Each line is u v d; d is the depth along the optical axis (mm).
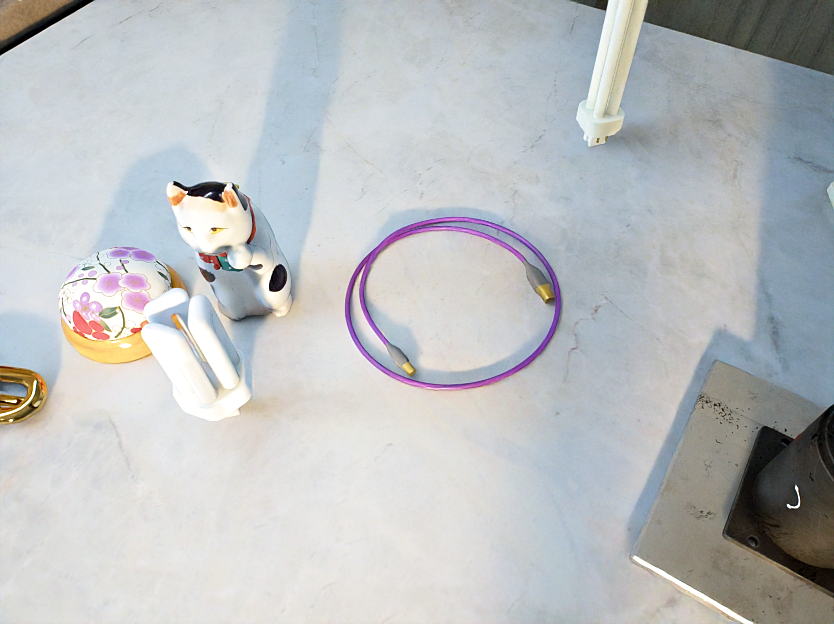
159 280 454
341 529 383
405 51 674
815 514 318
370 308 478
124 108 630
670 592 357
